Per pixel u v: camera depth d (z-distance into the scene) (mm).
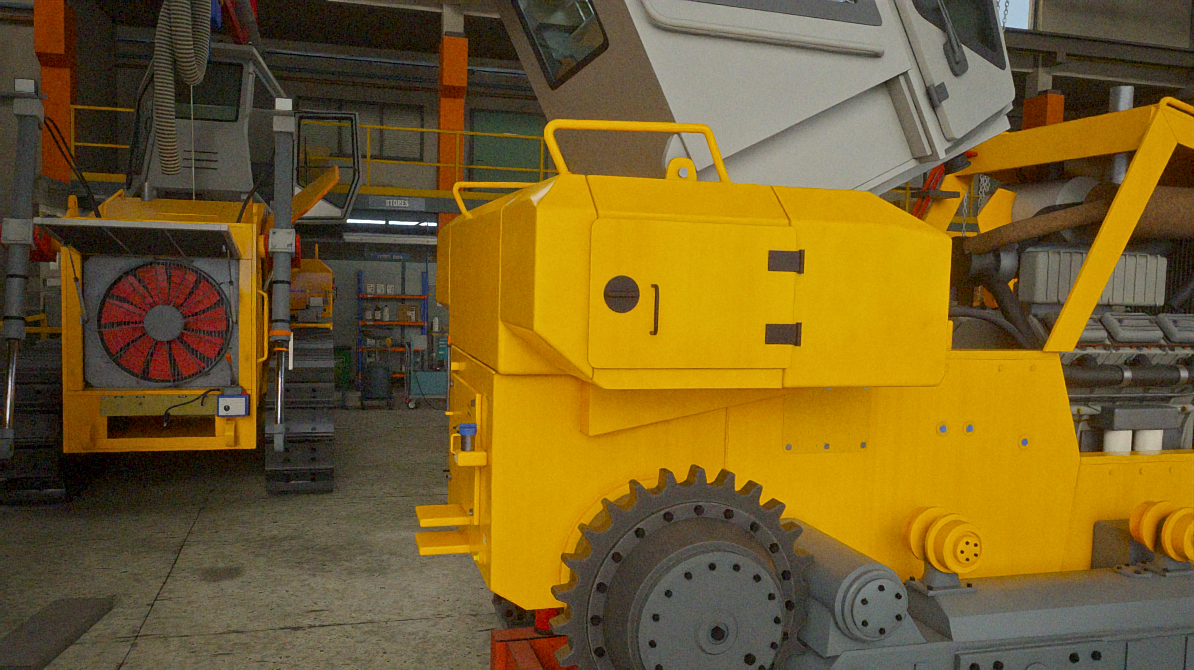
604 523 2892
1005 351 3666
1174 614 3302
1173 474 3943
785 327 2704
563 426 3201
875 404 3527
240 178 8751
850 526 3537
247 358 6904
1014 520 3739
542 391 3172
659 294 2598
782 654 3037
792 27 3170
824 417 3470
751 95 3148
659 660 2715
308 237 18524
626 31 3103
